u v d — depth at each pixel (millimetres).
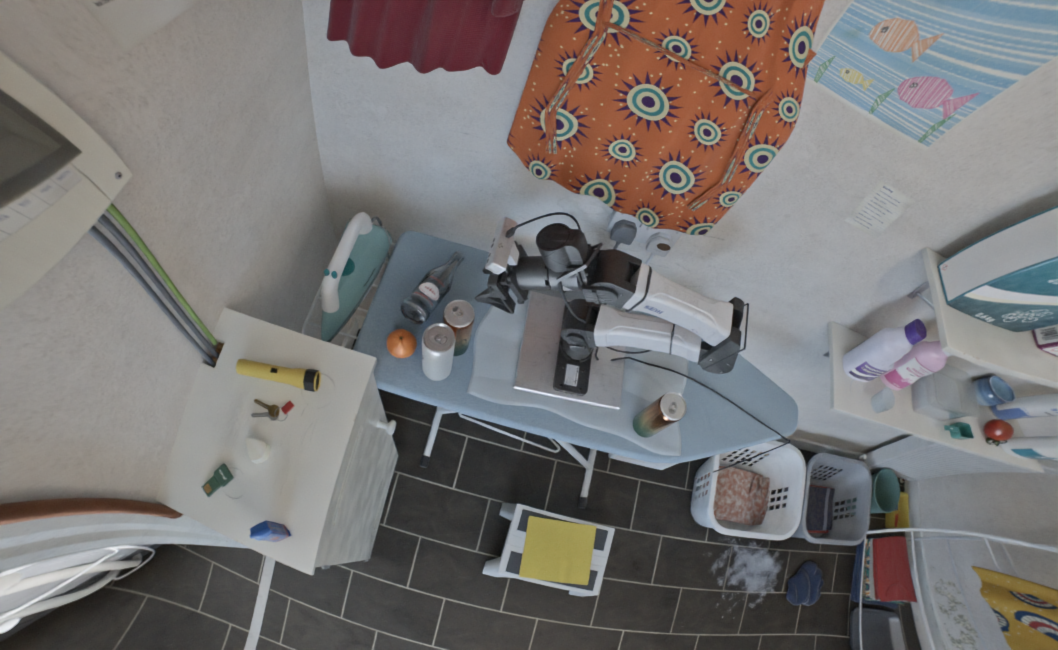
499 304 934
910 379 1089
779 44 540
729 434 1093
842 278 1045
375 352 1022
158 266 559
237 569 1475
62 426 467
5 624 985
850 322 1184
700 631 1690
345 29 663
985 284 705
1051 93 565
